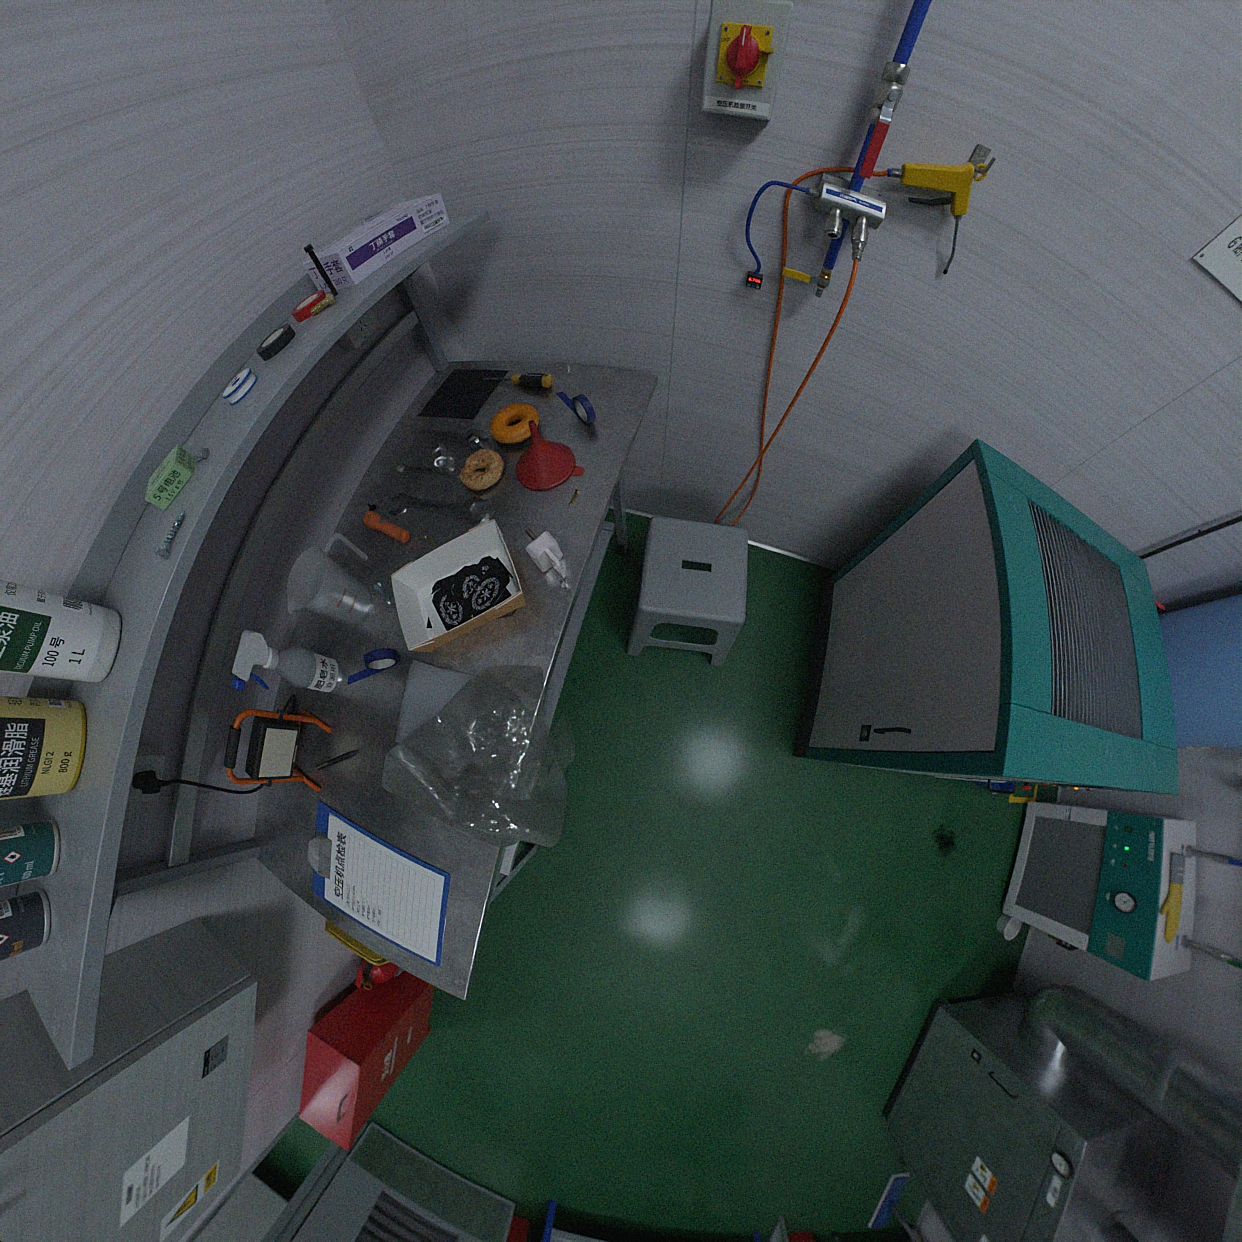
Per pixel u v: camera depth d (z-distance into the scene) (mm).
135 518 213
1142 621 419
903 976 923
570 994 998
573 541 647
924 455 781
